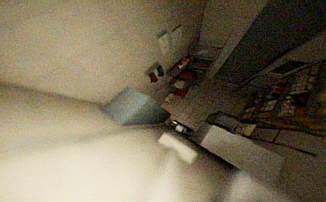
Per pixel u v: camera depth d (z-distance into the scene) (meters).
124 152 0.398
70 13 0.447
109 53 0.698
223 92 2.422
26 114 0.320
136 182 0.286
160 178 0.309
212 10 1.249
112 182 0.248
